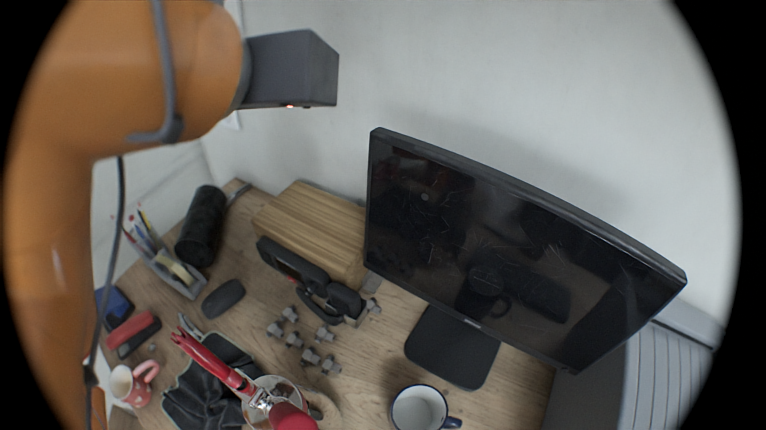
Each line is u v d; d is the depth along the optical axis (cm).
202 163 88.6
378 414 38.7
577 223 20.9
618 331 22.2
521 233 25.3
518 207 24.1
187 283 50.6
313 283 47.3
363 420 37.9
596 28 18.8
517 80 28.5
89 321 8.8
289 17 38.2
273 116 56.3
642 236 28.5
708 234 19.6
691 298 25.3
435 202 29.8
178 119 8.5
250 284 56.0
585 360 27.3
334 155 54.3
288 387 22.8
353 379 43.1
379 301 54.3
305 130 54.1
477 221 27.8
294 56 12.7
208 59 8.5
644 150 22.8
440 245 32.8
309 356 44.6
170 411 34.1
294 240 49.5
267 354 45.4
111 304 42.6
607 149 26.3
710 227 19.0
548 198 22.3
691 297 25.3
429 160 27.4
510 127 33.0
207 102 9.9
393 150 29.3
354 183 56.4
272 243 51.9
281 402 19.0
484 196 25.8
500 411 37.5
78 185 5.7
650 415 17.4
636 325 20.3
